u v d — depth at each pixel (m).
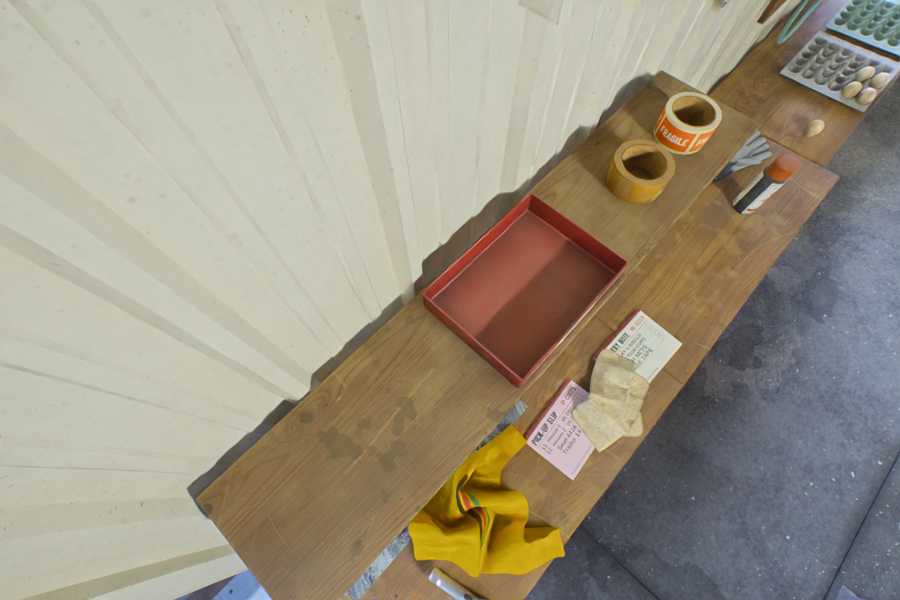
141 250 0.278
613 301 1.183
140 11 0.207
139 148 0.245
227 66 0.252
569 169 0.757
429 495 0.547
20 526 0.361
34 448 0.328
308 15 0.268
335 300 0.531
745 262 1.232
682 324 1.156
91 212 0.240
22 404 0.299
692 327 1.152
